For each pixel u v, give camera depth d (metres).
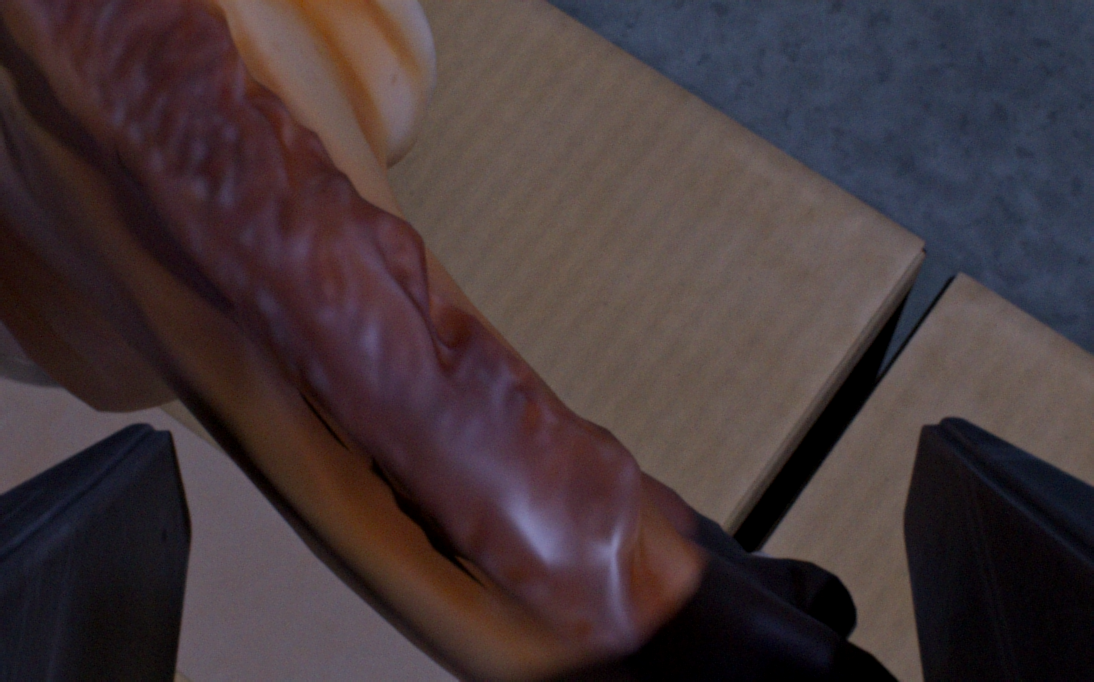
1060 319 1.260
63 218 0.143
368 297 0.127
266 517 0.528
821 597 0.145
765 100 1.313
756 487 0.536
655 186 0.564
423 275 0.131
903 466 0.536
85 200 0.139
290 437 0.130
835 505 0.532
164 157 0.131
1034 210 1.287
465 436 0.125
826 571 0.146
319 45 0.155
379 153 0.167
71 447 0.534
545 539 0.125
